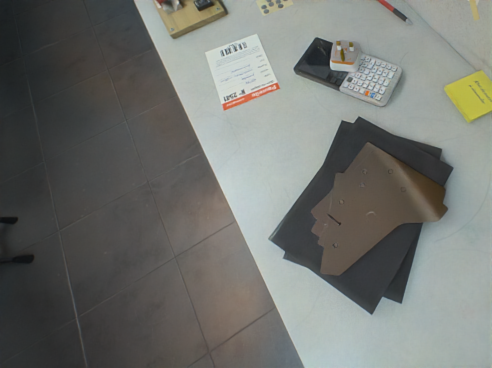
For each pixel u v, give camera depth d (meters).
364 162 0.374
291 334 0.321
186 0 0.524
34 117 1.490
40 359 1.063
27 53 1.669
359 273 0.327
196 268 1.171
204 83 0.463
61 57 1.648
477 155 0.398
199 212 1.263
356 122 0.405
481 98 0.424
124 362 1.050
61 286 1.161
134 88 1.543
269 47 0.489
